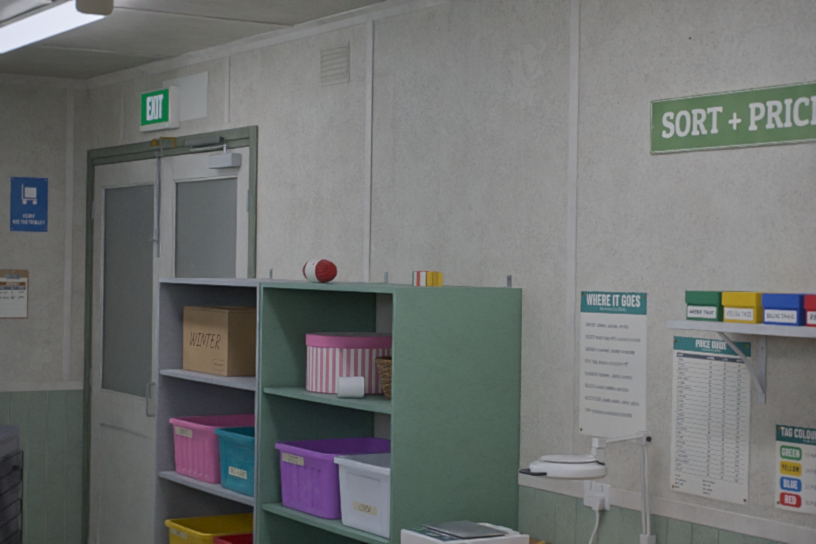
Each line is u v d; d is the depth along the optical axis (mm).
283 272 6210
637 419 4368
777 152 3925
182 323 6155
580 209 4599
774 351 3926
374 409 4709
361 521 4842
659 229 4301
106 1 5413
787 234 3893
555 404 4692
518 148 4867
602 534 4491
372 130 5629
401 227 5453
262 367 5340
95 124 8007
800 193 3857
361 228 5689
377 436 5558
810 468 3817
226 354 5801
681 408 4214
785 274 3897
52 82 7970
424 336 4650
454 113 5176
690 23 4203
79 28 6238
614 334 4457
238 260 6556
